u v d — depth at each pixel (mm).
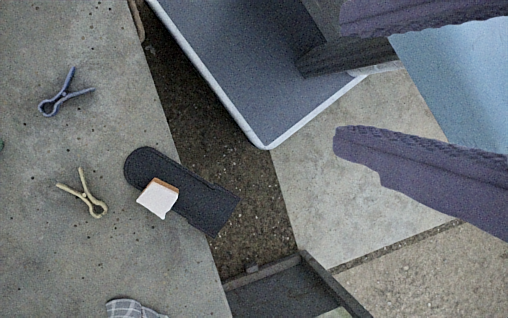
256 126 1098
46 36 463
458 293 1606
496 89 189
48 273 496
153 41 1222
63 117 478
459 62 187
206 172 1309
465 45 183
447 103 212
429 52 197
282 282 1291
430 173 101
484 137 205
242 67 1069
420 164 105
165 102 1252
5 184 473
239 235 1361
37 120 472
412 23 111
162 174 502
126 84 489
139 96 494
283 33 1083
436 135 1483
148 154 499
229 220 1347
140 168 497
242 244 1368
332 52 858
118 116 491
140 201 485
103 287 513
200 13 1028
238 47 1061
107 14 474
